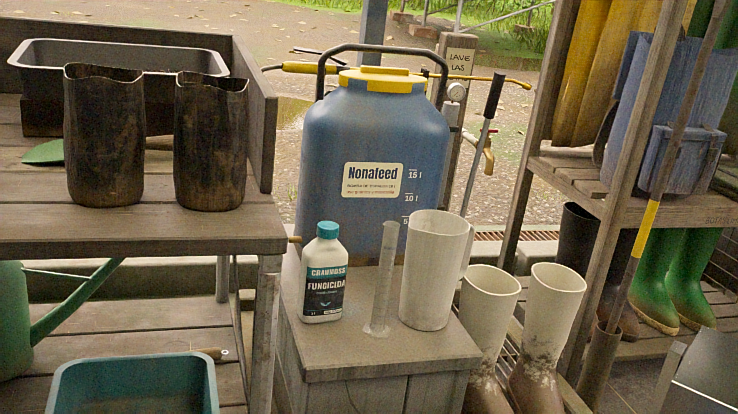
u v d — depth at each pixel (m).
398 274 1.621
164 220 0.920
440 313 1.384
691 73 1.672
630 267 1.726
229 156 0.932
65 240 0.835
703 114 1.723
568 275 1.668
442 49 1.830
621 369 2.136
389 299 1.503
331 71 1.569
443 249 1.311
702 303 2.148
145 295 2.195
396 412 1.363
